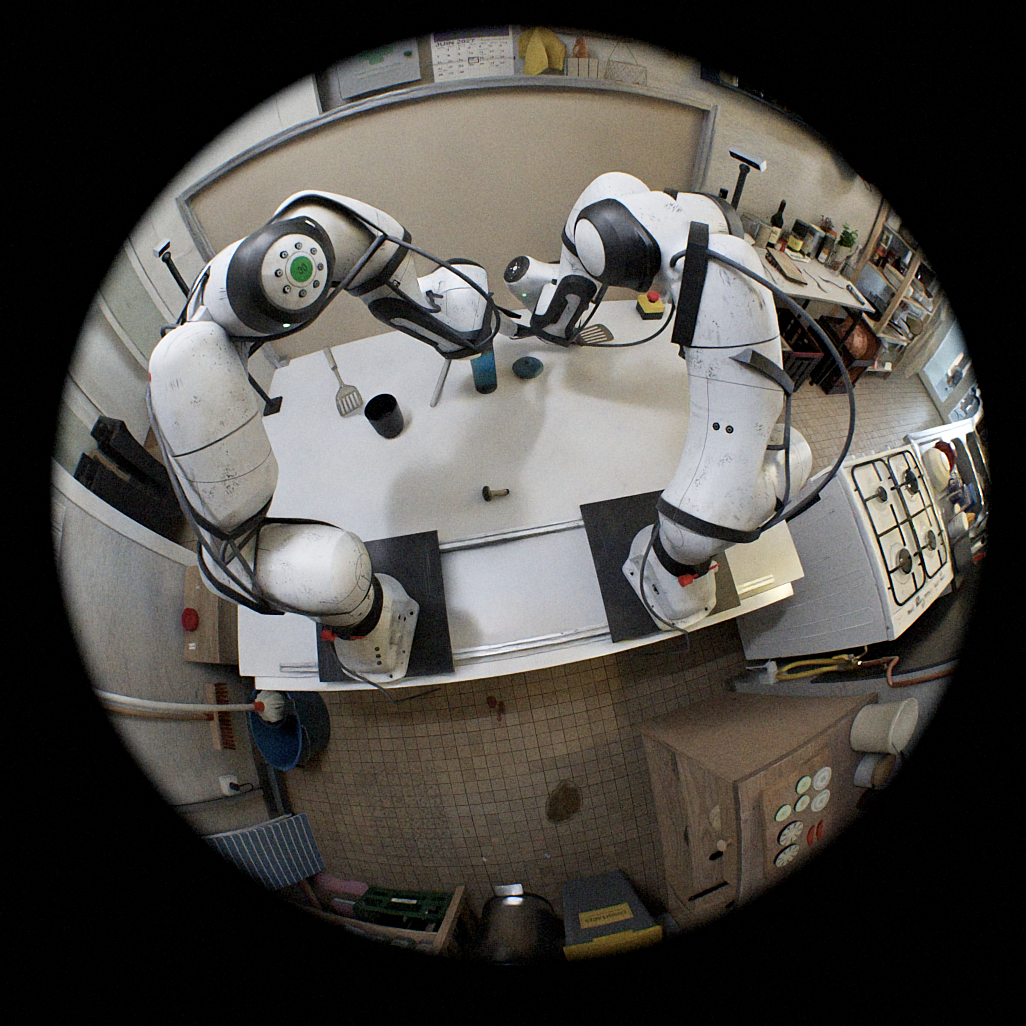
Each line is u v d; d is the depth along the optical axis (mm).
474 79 415
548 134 592
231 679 1166
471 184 697
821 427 1794
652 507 775
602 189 355
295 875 704
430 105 477
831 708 587
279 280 222
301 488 850
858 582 690
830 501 787
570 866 969
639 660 1342
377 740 1221
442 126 537
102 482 930
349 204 299
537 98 495
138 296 900
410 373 994
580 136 600
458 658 663
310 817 1031
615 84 437
